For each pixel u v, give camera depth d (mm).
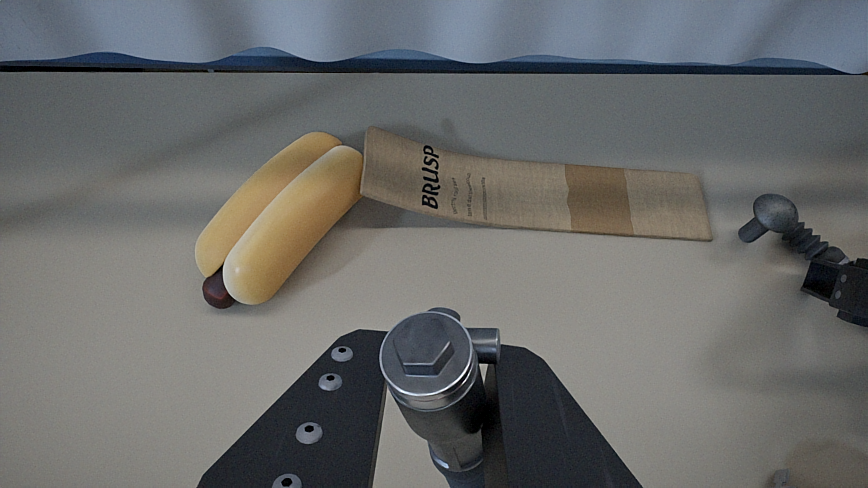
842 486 344
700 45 483
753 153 459
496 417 143
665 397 360
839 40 491
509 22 443
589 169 432
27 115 416
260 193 348
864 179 457
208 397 337
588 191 423
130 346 346
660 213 419
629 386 362
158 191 397
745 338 384
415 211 388
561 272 395
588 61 813
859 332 393
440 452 168
